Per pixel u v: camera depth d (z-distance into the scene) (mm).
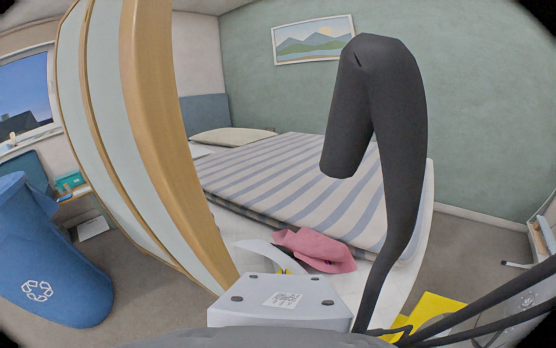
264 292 91
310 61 1276
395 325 445
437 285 599
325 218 485
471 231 892
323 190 626
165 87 82
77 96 351
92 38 164
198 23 1343
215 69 1786
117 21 80
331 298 79
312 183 677
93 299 471
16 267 201
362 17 807
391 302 274
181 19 1195
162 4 52
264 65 1535
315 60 1235
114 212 722
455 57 629
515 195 692
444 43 611
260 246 276
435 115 951
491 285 418
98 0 111
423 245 421
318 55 1202
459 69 665
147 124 84
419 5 488
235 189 666
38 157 867
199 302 687
